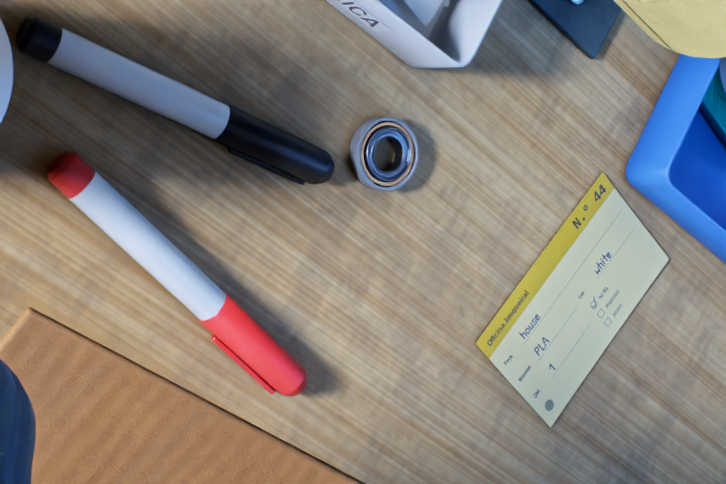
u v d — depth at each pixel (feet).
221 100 1.850
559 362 2.188
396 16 1.847
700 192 2.312
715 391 2.379
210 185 1.851
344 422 1.990
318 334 1.956
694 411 2.357
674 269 2.307
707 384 2.368
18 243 1.720
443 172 2.047
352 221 1.971
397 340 2.027
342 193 1.959
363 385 2.002
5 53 1.399
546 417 2.182
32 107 1.716
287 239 1.918
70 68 1.700
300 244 1.930
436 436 2.077
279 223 1.910
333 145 1.946
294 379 1.888
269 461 1.393
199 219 1.846
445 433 2.085
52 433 1.311
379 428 2.022
